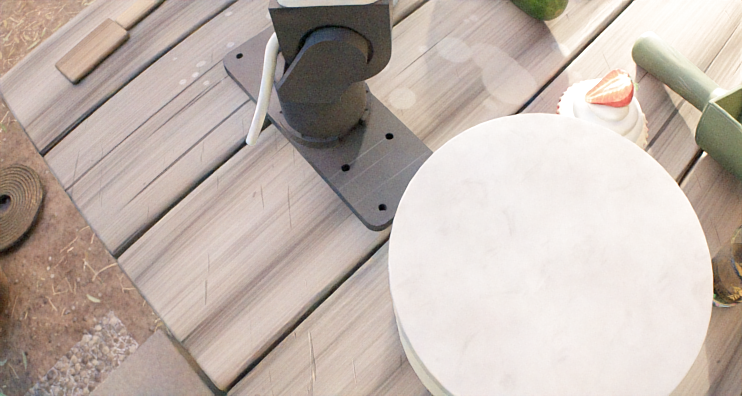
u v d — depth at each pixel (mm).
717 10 448
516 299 267
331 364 349
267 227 388
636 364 250
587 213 282
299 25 283
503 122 306
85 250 1212
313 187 397
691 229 274
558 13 421
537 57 431
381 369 346
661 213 279
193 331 362
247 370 359
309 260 376
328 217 388
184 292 373
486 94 419
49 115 444
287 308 365
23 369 1110
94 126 434
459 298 269
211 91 437
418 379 342
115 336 1127
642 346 253
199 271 378
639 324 257
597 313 261
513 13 451
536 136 301
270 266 377
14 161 1331
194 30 471
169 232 391
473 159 298
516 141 301
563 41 437
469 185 292
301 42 299
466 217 285
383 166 388
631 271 268
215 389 863
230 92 435
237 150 420
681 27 440
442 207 288
